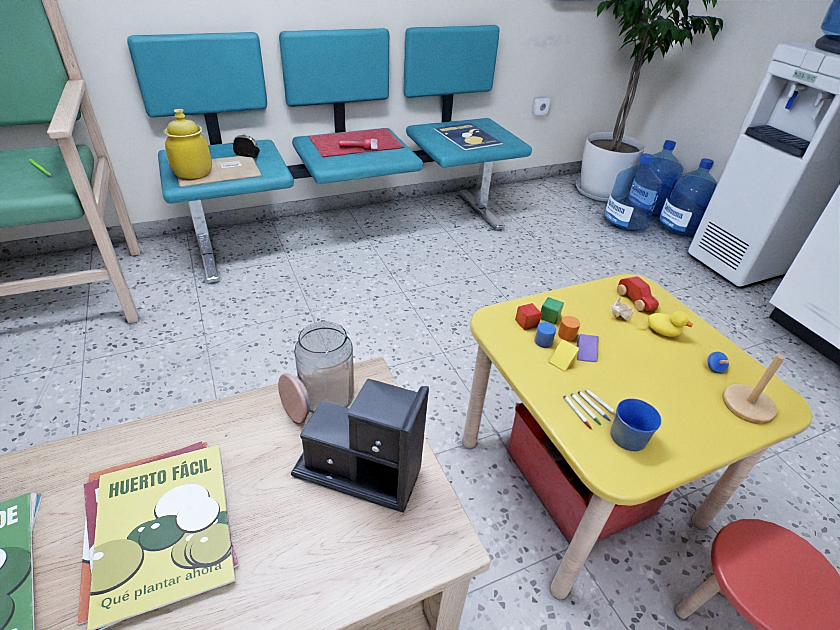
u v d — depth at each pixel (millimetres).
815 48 1943
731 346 1296
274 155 2187
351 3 2212
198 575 843
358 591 855
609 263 2497
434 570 888
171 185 1926
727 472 1318
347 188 2723
